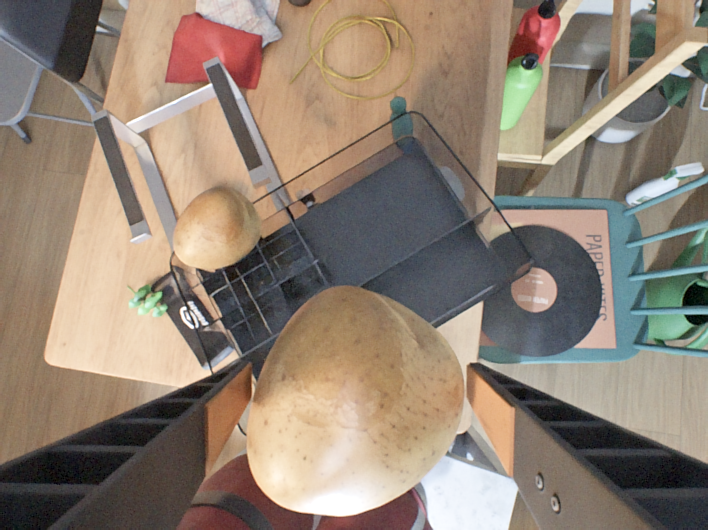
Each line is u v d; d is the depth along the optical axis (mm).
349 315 145
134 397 1535
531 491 107
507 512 819
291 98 839
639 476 88
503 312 1023
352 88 831
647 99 1362
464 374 733
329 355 141
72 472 89
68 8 975
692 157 1496
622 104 809
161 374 777
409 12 845
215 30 842
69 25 982
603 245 1029
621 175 1508
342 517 482
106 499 73
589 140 1536
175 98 860
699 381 1386
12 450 1543
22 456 86
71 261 826
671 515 72
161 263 810
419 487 839
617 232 1035
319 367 142
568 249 1033
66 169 1696
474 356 736
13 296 1633
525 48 945
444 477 838
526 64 881
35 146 1724
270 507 356
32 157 1718
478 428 1421
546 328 1009
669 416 1377
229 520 318
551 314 1013
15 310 1624
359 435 140
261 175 682
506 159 1114
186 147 842
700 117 1515
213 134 841
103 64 1755
